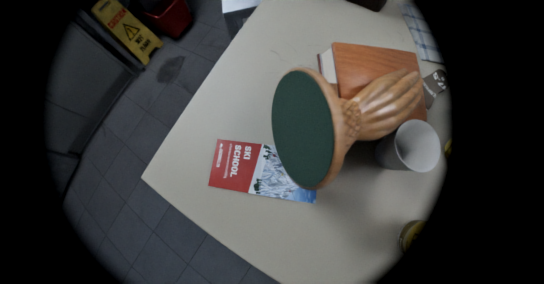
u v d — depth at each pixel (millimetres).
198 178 368
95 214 1162
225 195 348
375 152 317
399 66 276
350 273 267
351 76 251
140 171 1204
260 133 375
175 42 1533
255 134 376
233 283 895
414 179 293
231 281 900
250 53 444
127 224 1100
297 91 238
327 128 178
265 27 462
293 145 264
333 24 430
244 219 328
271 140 366
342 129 166
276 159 350
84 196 1224
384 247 269
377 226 283
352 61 254
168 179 378
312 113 205
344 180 318
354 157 328
